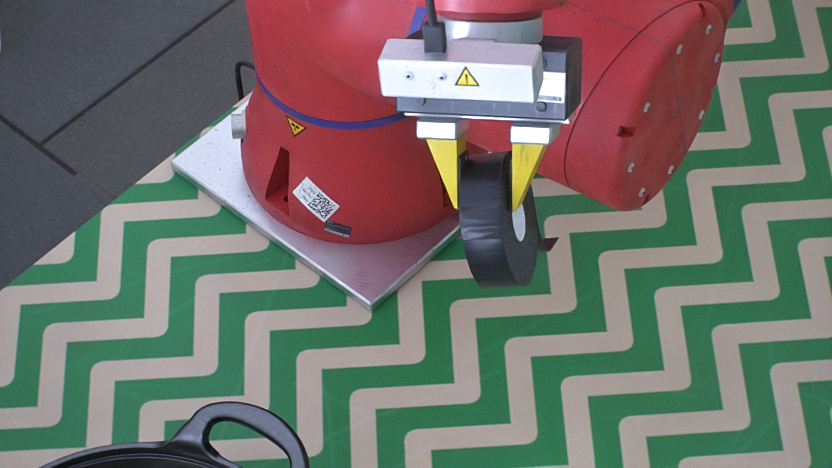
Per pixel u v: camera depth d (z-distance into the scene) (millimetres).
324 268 1641
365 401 1573
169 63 2997
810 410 1551
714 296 1622
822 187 1687
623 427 1549
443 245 1658
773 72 1770
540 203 1689
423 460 1538
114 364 1604
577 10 1417
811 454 1526
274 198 1670
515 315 1618
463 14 1246
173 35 3033
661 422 1550
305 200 1637
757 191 1687
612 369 1582
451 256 1658
